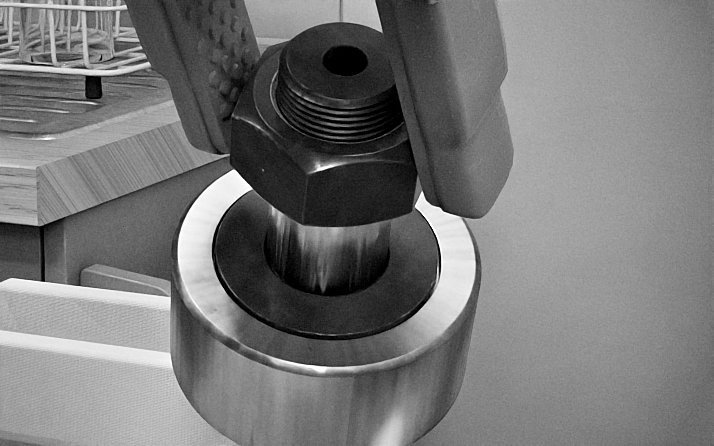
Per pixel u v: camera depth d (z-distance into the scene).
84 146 1.341
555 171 1.761
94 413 0.493
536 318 1.797
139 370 0.484
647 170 1.721
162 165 1.424
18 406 0.503
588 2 1.717
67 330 0.550
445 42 0.316
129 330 0.540
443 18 0.313
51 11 1.546
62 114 1.496
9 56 1.819
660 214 1.724
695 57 1.683
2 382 0.504
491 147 0.345
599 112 1.731
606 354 1.772
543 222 1.775
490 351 1.824
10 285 0.557
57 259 1.325
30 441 0.503
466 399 1.845
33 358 0.498
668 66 1.695
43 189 1.281
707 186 1.700
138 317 0.538
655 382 1.756
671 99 1.699
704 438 1.745
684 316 1.732
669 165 1.711
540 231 1.778
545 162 1.764
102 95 1.586
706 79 1.682
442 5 0.311
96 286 1.332
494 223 1.798
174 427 0.483
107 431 0.492
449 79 0.322
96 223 1.354
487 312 1.818
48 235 1.324
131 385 0.486
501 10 1.755
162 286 1.312
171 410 0.483
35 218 1.278
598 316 1.769
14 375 0.502
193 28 0.352
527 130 1.766
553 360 1.797
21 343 0.499
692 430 1.748
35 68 1.564
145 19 0.352
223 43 0.361
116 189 1.367
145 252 1.421
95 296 0.544
